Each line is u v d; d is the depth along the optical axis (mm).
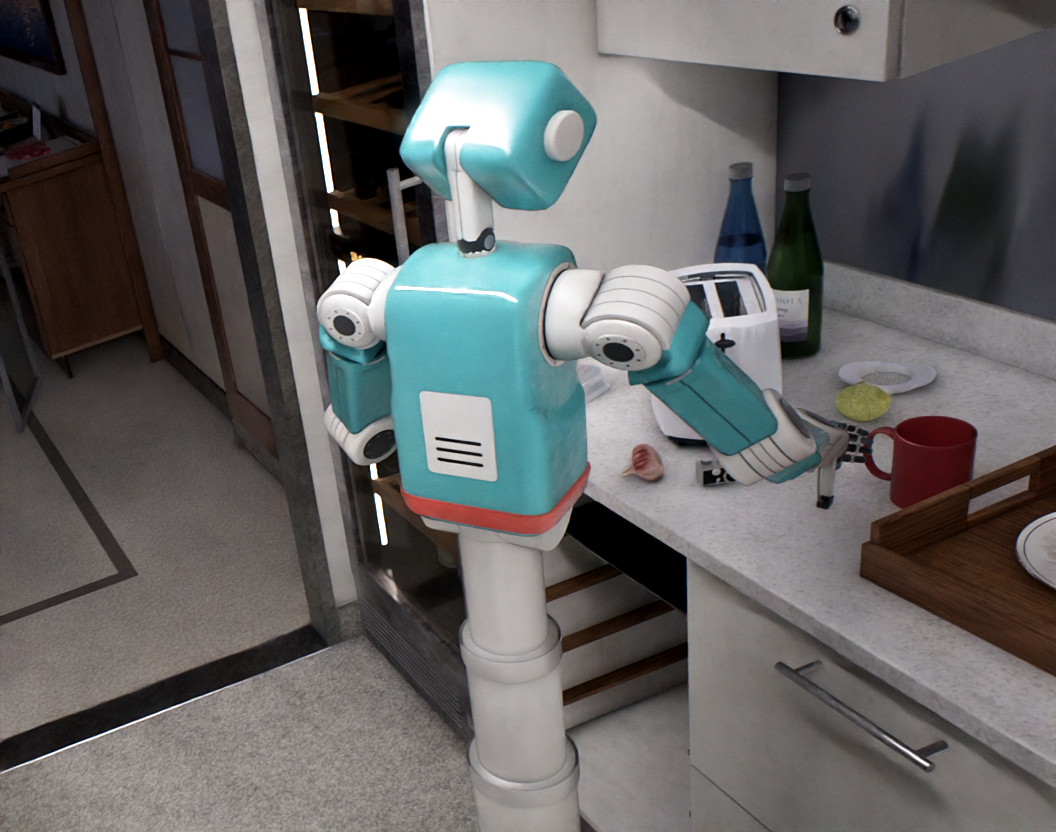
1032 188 1548
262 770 2632
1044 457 1356
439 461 1285
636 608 2263
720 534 1497
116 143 4435
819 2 1385
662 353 1123
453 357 1211
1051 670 1167
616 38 1738
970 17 1331
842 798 1417
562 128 1110
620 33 1727
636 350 1121
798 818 1513
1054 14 1357
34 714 3022
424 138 1185
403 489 1354
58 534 3811
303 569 2941
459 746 2541
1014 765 1153
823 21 1389
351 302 1318
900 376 1705
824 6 1381
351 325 1333
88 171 4615
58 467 4240
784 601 1366
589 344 1154
